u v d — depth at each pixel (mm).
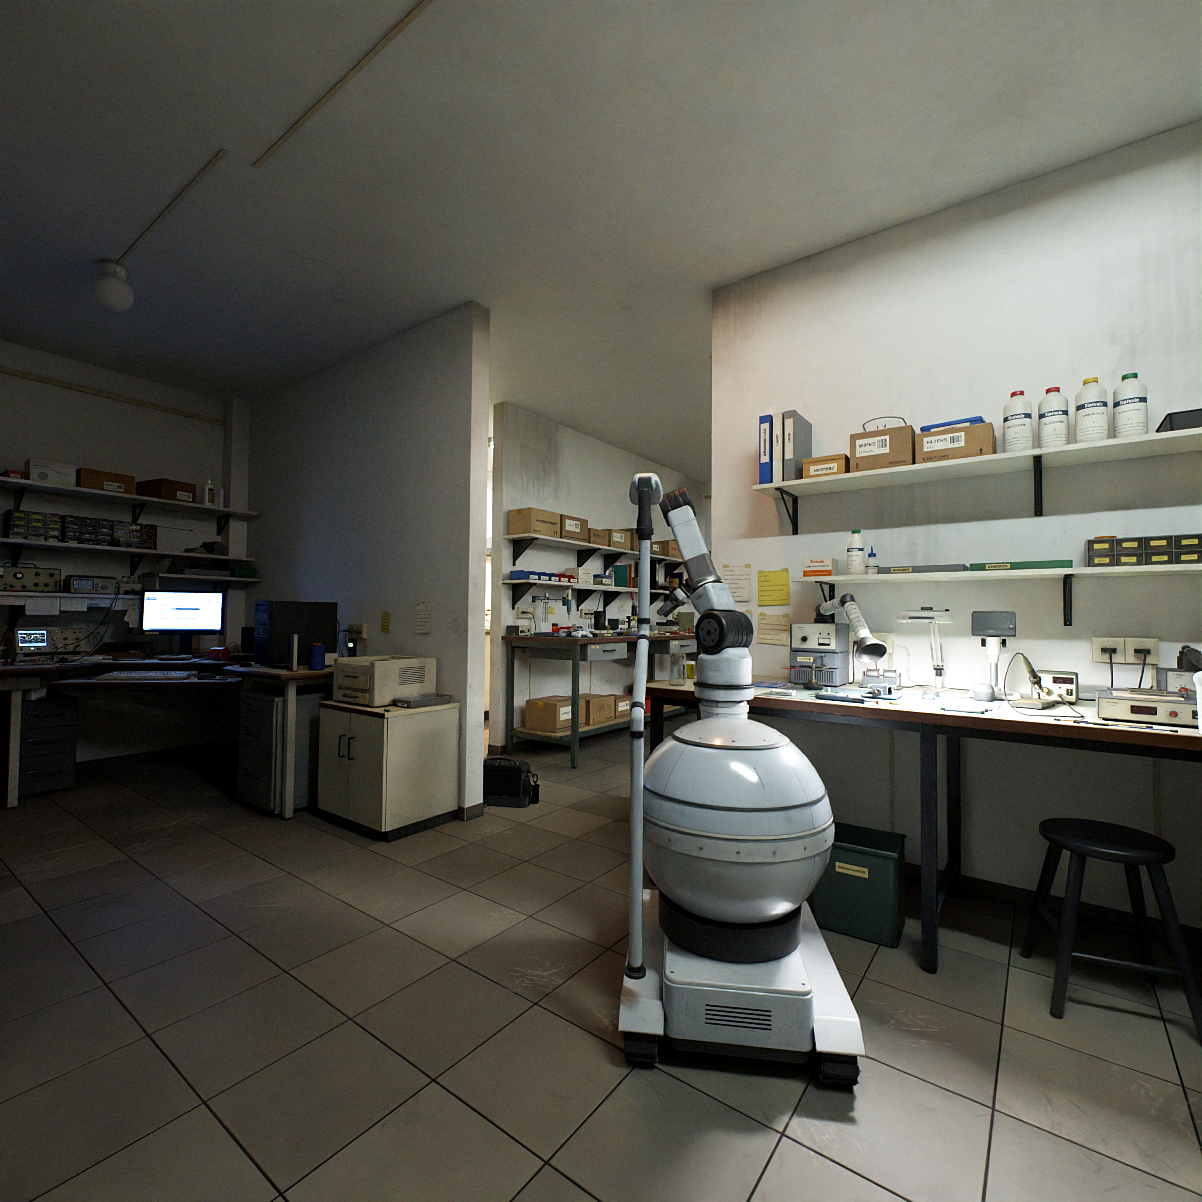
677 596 2427
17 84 1888
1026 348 2238
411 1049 1447
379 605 3563
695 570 1915
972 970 1797
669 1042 1397
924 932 1787
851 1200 1081
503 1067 1393
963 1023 1560
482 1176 1121
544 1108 1277
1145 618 2020
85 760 3963
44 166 2233
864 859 1963
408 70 1826
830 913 2016
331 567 3894
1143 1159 1169
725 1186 1105
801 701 1955
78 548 3749
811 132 2044
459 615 3134
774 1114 1267
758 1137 1211
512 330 3476
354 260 2806
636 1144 1192
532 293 3077
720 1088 1336
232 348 3747
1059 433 2046
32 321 3424
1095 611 2098
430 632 3261
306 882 2350
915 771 2417
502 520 4585
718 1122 1246
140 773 3924
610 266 2834
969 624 2321
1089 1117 1267
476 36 1717
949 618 1811
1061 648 2151
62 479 3634
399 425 3497
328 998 1637
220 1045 1455
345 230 2588
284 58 1791
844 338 2632
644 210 2443
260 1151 1168
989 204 2322
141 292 3103
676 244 2663
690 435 5435
